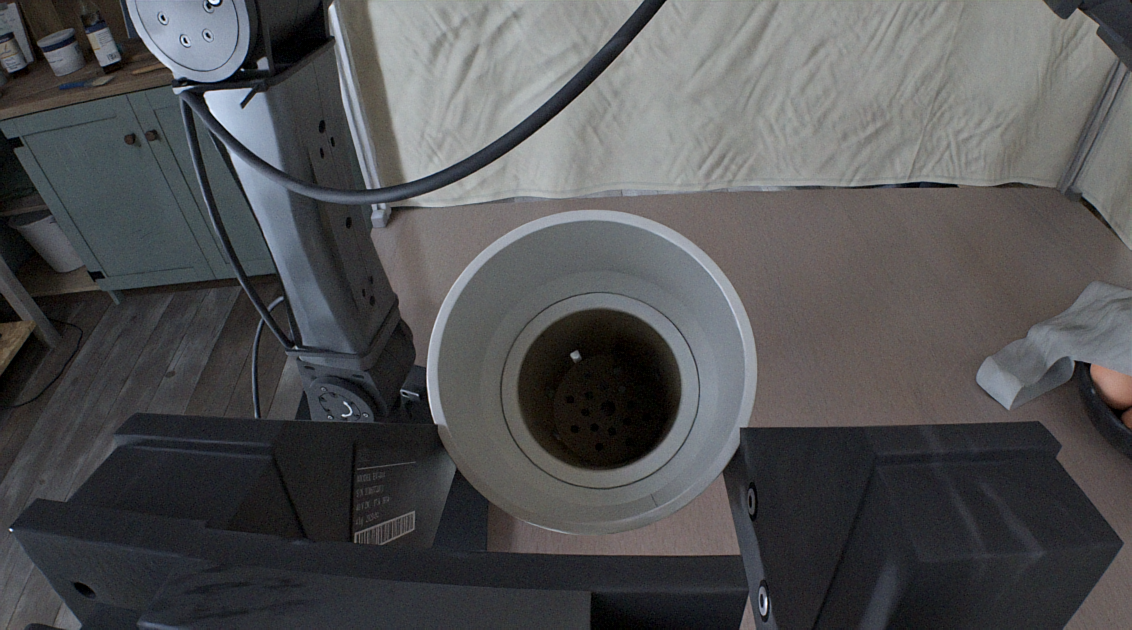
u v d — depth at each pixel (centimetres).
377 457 10.4
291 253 31.4
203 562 5.2
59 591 6.0
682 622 5.1
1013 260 70.1
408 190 18.7
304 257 31.4
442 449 14.8
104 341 184.2
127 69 149.9
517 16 67.0
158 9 21.8
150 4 21.7
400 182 81.9
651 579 5.0
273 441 7.0
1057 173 81.2
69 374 173.4
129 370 173.5
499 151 17.6
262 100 24.9
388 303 39.2
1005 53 69.1
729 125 77.0
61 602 118.4
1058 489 5.9
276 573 5.1
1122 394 46.0
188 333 184.8
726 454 13.6
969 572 5.4
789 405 55.9
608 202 82.4
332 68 28.4
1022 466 6.3
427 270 73.5
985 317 62.9
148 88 144.6
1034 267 68.9
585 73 16.6
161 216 172.8
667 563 5.2
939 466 6.4
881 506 6.3
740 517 13.3
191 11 21.7
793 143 79.4
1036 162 81.0
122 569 5.5
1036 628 5.9
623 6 66.8
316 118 28.1
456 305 15.2
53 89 146.8
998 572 5.4
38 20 170.1
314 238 30.9
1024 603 5.6
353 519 9.3
